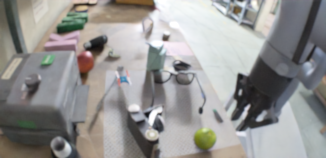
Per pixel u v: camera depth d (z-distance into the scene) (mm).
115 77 555
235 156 411
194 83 608
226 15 4040
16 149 308
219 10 4267
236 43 2838
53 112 263
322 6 136
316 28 152
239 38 3044
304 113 1761
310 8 146
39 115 261
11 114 245
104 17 921
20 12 478
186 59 712
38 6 624
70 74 348
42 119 270
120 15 966
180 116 491
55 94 281
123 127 435
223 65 2222
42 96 271
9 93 251
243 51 2659
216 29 3138
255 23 3598
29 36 585
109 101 490
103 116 448
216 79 1971
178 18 3215
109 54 643
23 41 462
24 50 475
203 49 2446
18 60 323
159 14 1057
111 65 612
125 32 811
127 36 784
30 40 599
